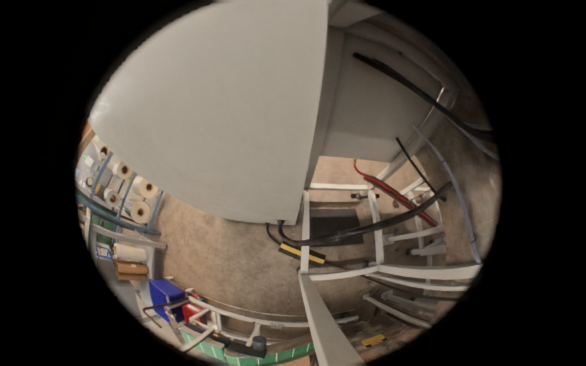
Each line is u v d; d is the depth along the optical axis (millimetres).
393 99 245
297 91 76
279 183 226
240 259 731
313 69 57
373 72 185
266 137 126
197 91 66
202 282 580
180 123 95
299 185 230
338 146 514
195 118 94
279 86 72
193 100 73
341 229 779
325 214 878
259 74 62
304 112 95
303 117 100
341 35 88
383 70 136
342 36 90
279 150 145
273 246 794
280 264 720
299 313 483
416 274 217
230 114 96
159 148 128
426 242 641
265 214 500
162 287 303
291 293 590
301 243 368
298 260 734
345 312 446
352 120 376
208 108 86
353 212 878
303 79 66
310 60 50
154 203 953
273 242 810
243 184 239
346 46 131
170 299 247
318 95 78
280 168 181
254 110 94
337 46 122
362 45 111
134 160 148
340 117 374
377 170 1148
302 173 190
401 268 325
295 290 604
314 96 79
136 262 327
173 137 113
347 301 509
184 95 65
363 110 326
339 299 530
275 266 711
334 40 107
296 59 50
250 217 610
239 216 620
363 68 184
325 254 749
